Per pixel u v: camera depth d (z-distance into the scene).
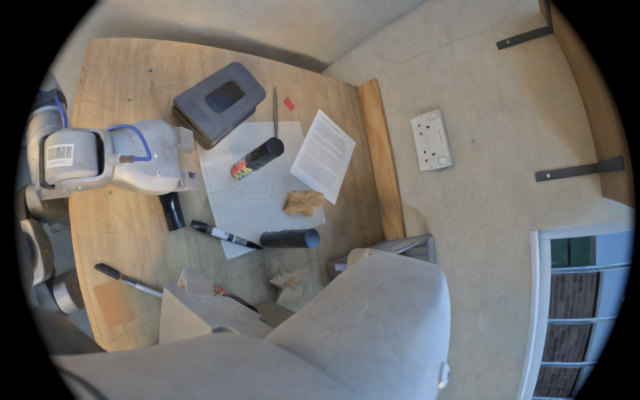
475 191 0.525
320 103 0.613
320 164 0.590
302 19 0.567
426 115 0.565
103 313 0.270
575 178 0.345
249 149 0.467
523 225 0.446
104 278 0.281
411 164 0.649
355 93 0.718
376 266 0.071
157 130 0.228
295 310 0.501
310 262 0.541
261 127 0.491
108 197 0.298
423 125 0.576
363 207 0.679
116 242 0.301
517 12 0.347
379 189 0.721
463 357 0.568
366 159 0.712
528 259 0.440
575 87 0.304
